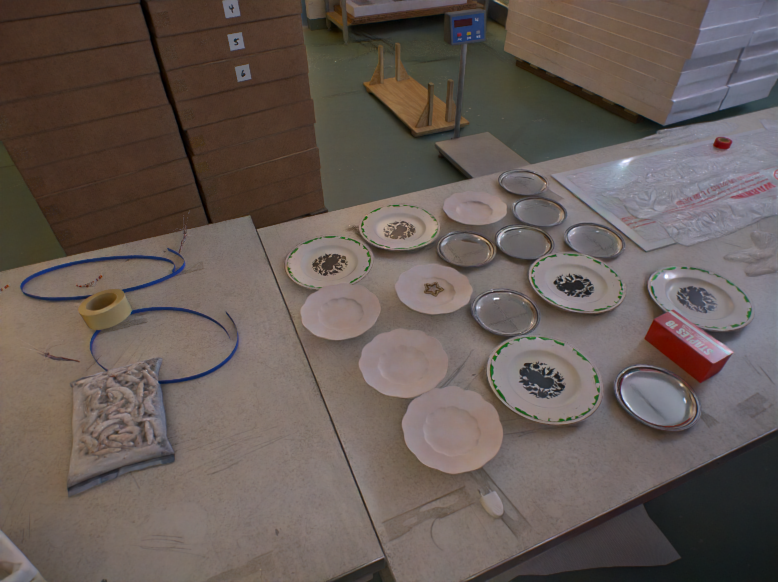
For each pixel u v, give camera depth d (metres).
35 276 1.456
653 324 1.214
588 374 1.150
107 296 1.332
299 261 1.471
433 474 0.996
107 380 1.116
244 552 0.892
